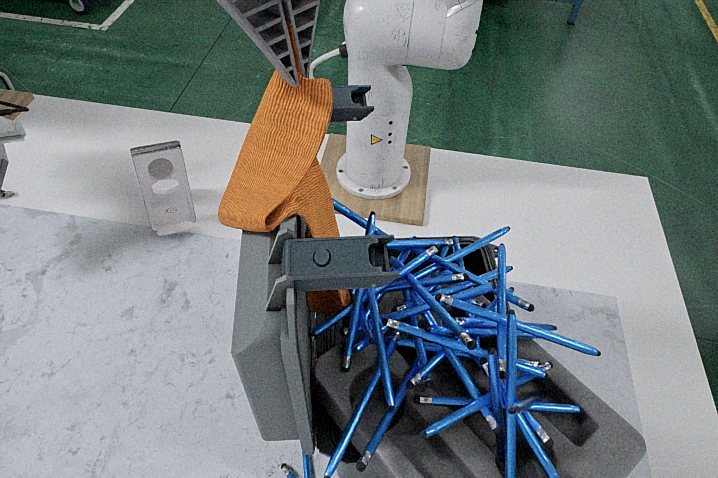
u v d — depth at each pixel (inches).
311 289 12.91
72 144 36.70
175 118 39.07
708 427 25.46
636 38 121.82
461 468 17.14
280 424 16.98
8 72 102.11
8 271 29.42
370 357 19.02
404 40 25.87
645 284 30.95
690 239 81.46
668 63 115.22
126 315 27.93
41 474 22.67
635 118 101.43
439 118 98.67
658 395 26.42
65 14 117.40
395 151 31.95
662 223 83.44
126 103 97.41
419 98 102.56
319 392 19.58
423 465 17.54
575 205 34.98
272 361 13.70
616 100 105.10
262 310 13.31
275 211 14.69
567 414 18.86
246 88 102.16
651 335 28.69
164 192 29.01
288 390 15.08
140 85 101.26
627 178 36.96
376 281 12.85
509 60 113.11
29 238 31.01
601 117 101.15
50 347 26.54
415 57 26.60
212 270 30.09
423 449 17.87
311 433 17.71
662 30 124.88
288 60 14.20
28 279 29.14
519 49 116.27
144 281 29.39
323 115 15.27
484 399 16.49
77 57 106.53
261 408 15.93
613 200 35.45
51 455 23.19
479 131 96.65
